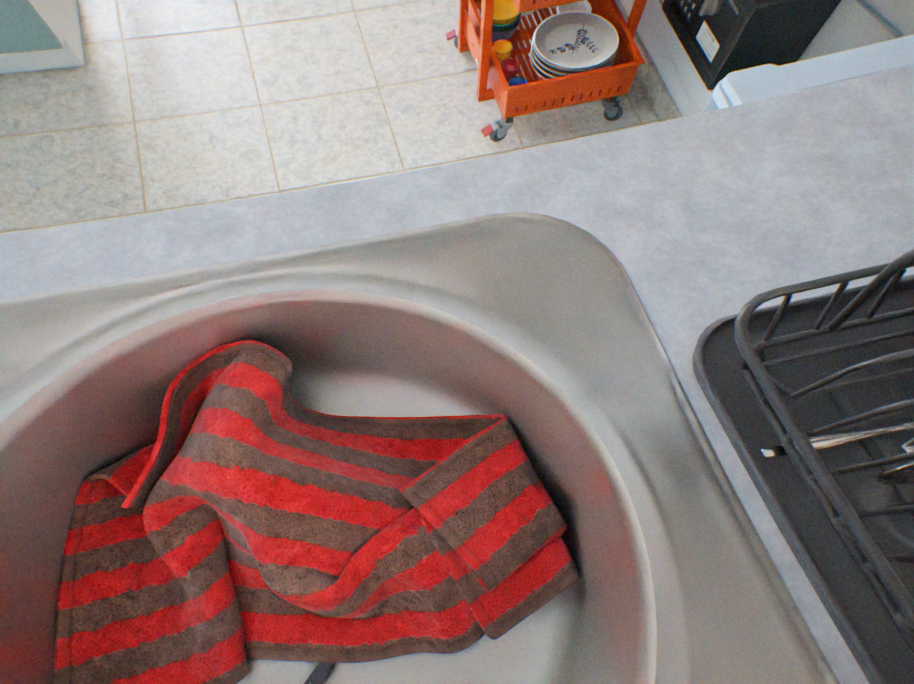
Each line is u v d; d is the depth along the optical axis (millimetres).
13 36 1554
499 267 388
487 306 376
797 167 422
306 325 423
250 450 372
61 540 417
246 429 380
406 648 413
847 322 347
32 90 1666
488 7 1322
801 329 365
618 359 359
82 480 419
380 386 500
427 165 1571
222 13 1800
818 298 359
